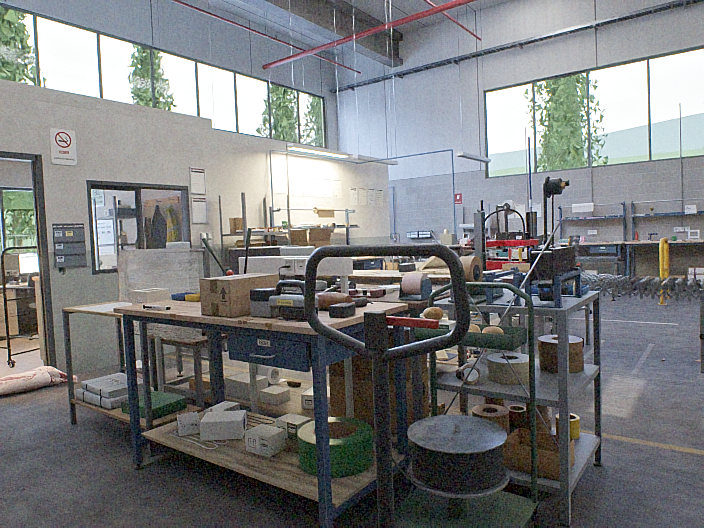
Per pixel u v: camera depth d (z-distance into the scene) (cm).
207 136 620.5
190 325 239.6
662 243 761.2
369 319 103.7
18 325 774.6
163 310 254.3
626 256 1001.9
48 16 816.4
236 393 342.1
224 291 221.0
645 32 956.3
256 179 684.6
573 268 234.4
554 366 249.1
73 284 492.5
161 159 570.0
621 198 1000.5
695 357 458.1
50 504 243.4
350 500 208.0
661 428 303.1
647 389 376.1
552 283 209.1
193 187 603.7
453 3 894.6
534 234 591.6
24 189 788.9
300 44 1290.3
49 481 267.8
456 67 1188.7
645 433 297.1
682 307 730.1
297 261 273.8
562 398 205.8
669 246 956.8
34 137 464.6
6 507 241.7
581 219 1020.6
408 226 1294.0
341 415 288.8
